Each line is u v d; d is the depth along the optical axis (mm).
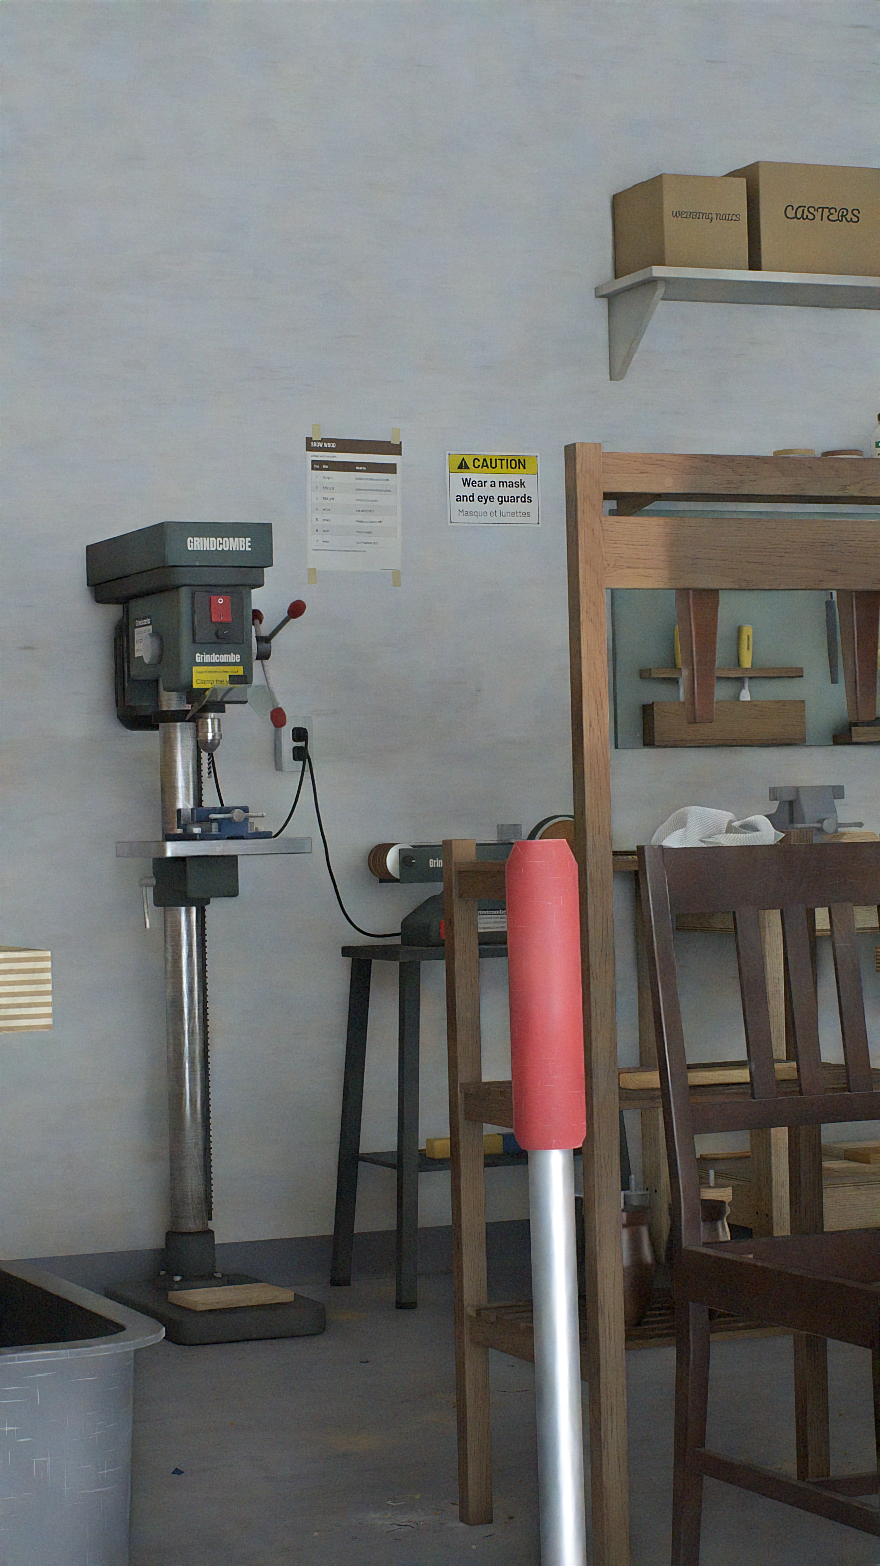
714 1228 4137
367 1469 4723
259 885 6605
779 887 3977
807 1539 4198
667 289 6846
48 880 6432
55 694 6446
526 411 6864
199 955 6269
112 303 6510
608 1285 3943
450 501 6787
